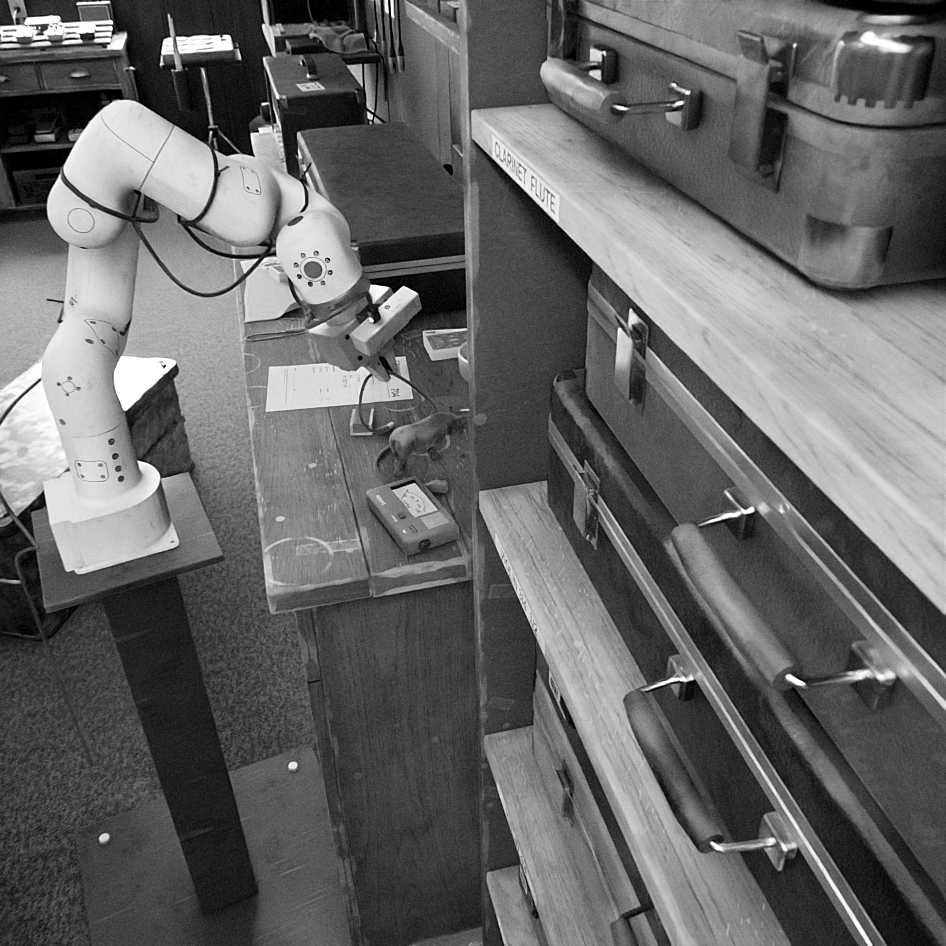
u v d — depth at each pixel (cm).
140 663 129.3
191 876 156.0
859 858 43.6
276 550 108.4
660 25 50.0
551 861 97.6
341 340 107.5
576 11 60.8
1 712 203.8
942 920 39.4
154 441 260.1
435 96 249.4
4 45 433.6
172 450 270.4
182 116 514.2
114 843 174.7
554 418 81.0
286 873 168.9
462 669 118.1
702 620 56.9
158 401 260.0
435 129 255.8
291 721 200.1
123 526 116.2
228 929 160.3
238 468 282.9
